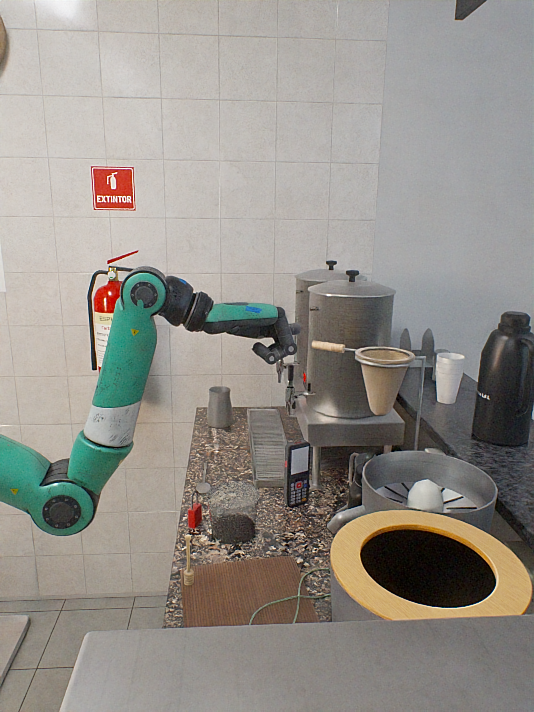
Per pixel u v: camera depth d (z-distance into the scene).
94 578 2.315
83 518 0.853
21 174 1.875
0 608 2.273
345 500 1.429
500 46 1.868
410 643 0.215
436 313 2.105
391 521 0.786
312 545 1.234
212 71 1.829
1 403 2.085
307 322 1.739
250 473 1.571
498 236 2.042
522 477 1.080
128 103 1.838
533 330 2.150
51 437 2.135
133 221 1.940
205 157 1.899
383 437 1.450
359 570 0.677
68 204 1.911
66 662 2.005
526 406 1.162
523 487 1.041
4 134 1.838
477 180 1.982
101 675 0.199
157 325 2.046
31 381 2.070
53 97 1.818
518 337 1.174
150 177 1.905
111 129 1.856
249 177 1.926
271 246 1.995
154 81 1.825
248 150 1.902
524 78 1.900
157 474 2.207
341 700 0.190
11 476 0.821
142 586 2.341
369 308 1.386
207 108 1.858
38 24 1.759
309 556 1.194
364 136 1.915
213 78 1.835
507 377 1.184
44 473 0.860
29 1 1.741
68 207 1.913
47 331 2.024
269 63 1.834
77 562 2.289
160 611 2.267
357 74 1.860
